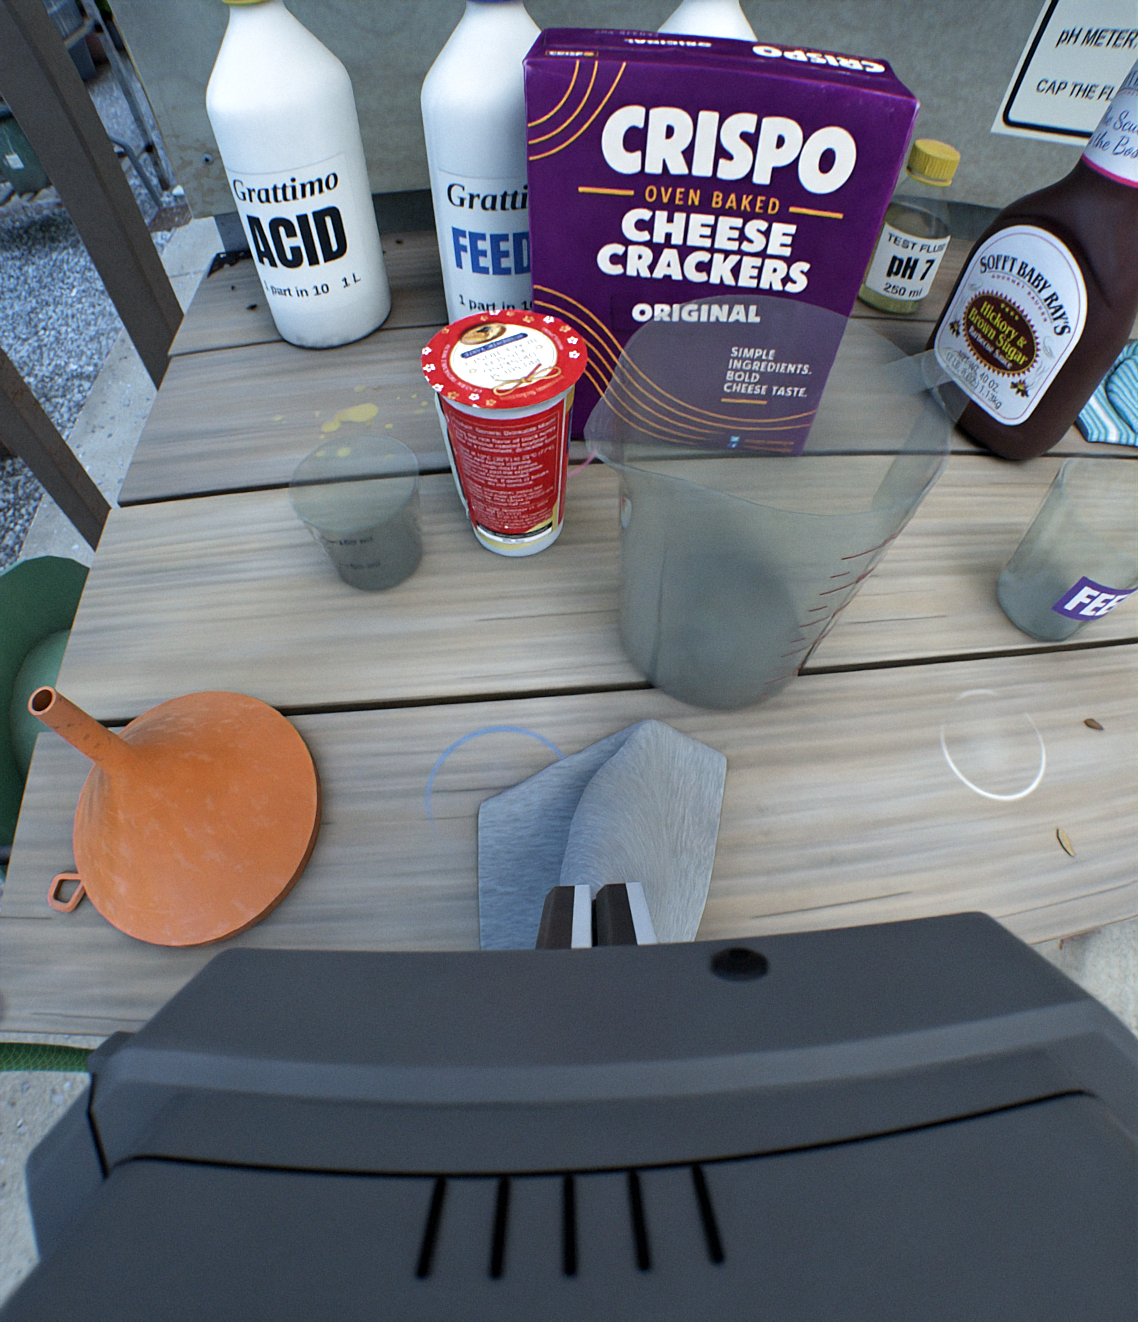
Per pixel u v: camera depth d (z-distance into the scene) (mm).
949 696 337
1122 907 281
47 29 439
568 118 254
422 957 74
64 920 269
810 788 312
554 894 131
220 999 64
